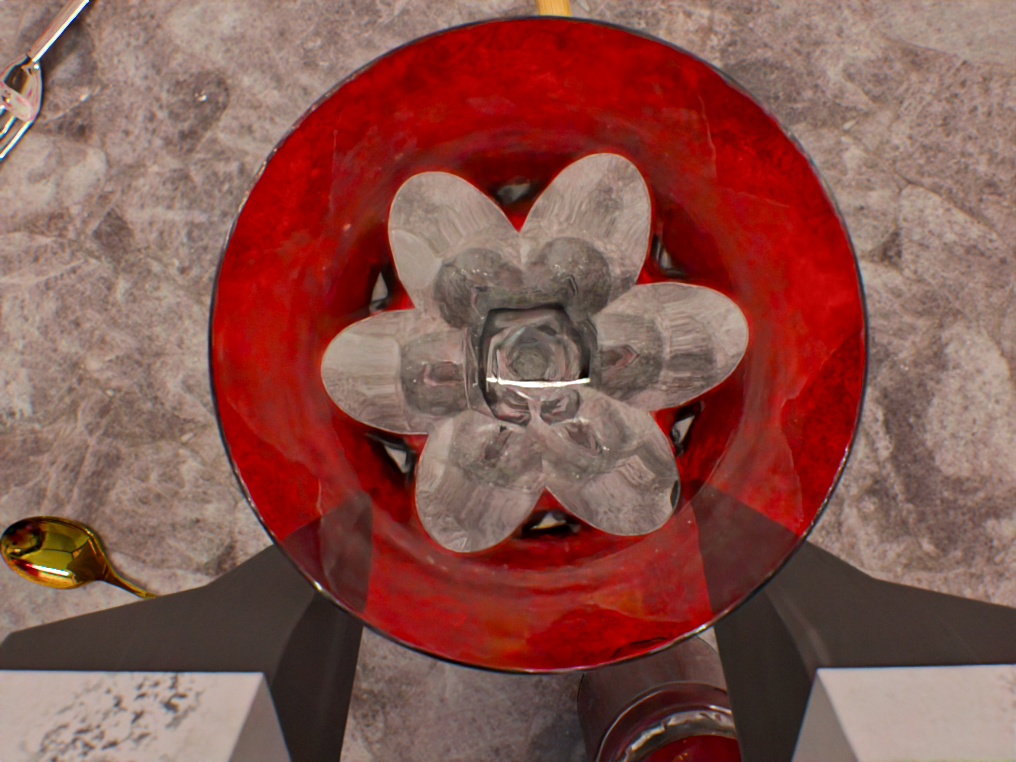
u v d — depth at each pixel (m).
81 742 0.069
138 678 0.076
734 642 0.106
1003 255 0.291
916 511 0.290
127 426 0.296
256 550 0.294
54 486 0.296
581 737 0.290
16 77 0.294
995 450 0.289
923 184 0.292
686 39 0.294
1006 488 0.289
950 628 0.082
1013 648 0.079
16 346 0.297
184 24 0.298
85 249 0.297
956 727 0.068
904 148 0.292
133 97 0.298
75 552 0.294
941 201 0.291
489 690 0.291
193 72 0.297
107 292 0.297
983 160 0.291
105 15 0.299
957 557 0.289
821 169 0.292
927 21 0.293
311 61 0.297
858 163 0.292
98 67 0.298
